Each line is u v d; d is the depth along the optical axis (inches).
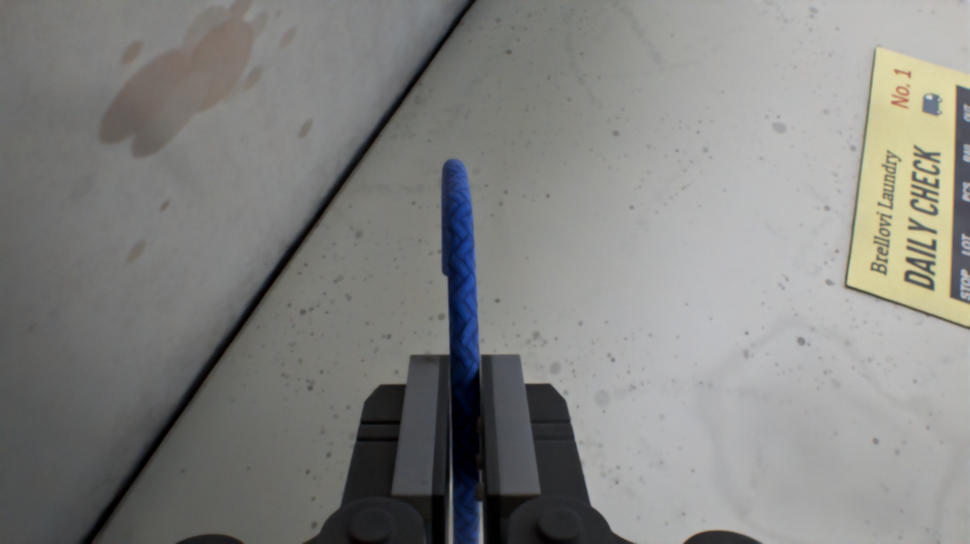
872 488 12.12
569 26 18.36
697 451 12.37
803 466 12.29
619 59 17.75
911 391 13.13
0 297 7.98
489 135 16.20
